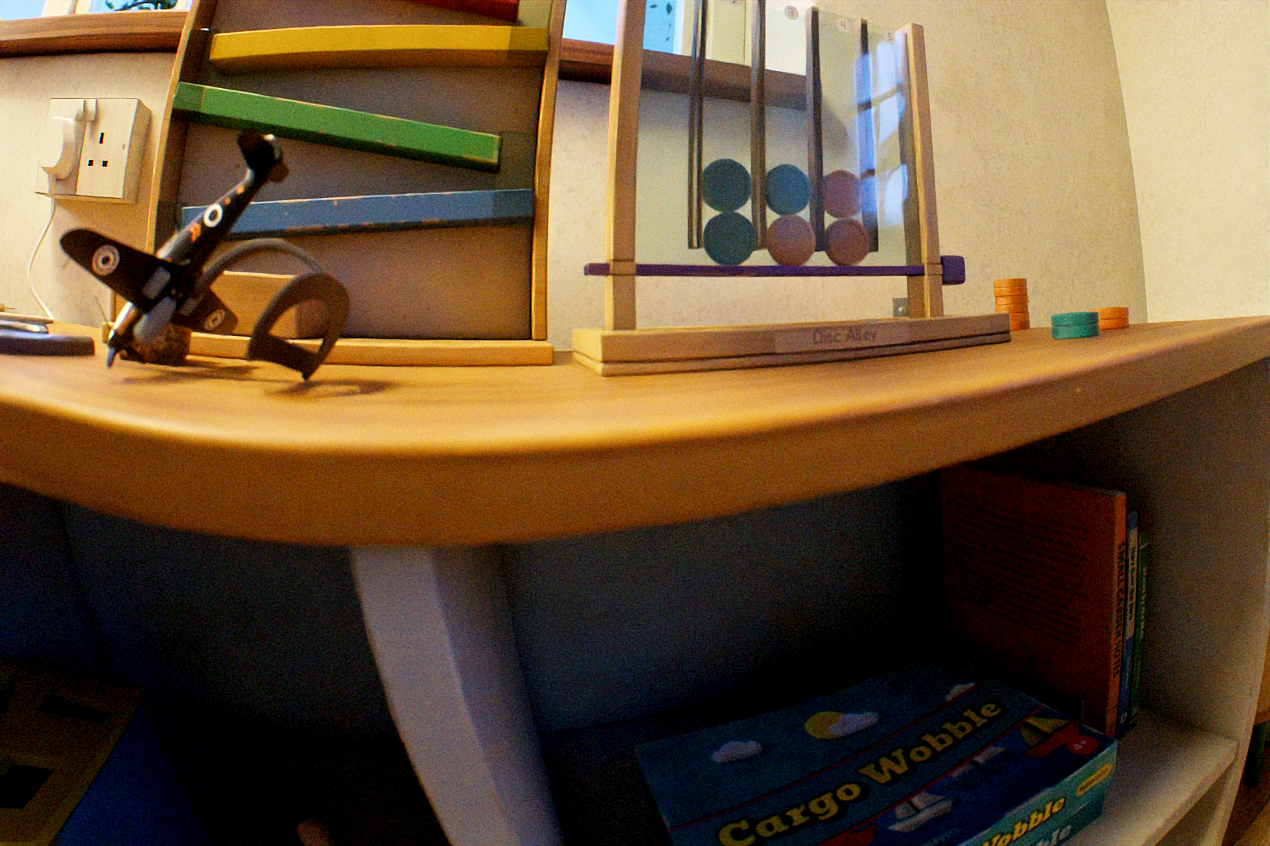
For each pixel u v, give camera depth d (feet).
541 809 0.579
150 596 0.556
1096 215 3.064
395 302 1.046
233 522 0.226
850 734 1.068
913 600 1.966
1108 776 0.908
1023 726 1.046
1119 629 1.203
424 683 0.311
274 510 0.251
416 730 0.291
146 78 0.848
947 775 0.907
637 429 0.426
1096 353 0.835
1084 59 3.249
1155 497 1.391
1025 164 2.789
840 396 0.585
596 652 1.347
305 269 0.932
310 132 0.901
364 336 0.994
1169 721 1.197
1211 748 1.032
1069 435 1.651
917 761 0.961
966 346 1.202
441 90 1.159
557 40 1.251
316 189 0.966
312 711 0.799
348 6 1.032
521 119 1.264
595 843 0.800
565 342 1.565
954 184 2.504
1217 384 1.287
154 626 0.525
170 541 0.675
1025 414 0.652
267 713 0.693
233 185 0.839
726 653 1.557
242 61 0.816
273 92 0.913
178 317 0.429
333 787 0.615
